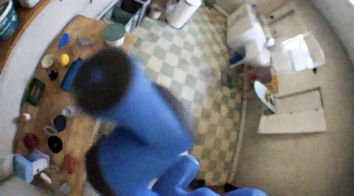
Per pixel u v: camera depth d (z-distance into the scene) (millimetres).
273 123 1666
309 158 943
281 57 1976
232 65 2583
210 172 1991
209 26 2682
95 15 920
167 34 2054
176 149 134
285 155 1361
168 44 2025
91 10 793
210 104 2219
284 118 1519
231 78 2646
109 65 94
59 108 525
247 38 2353
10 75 218
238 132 2493
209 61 2408
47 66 489
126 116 99
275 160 1490
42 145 419
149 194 145
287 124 1404
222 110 2343
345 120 518
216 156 2105
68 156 475
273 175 1384
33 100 426
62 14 465
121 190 111
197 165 423
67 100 559
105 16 1057
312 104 1167
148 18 1932
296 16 1550
